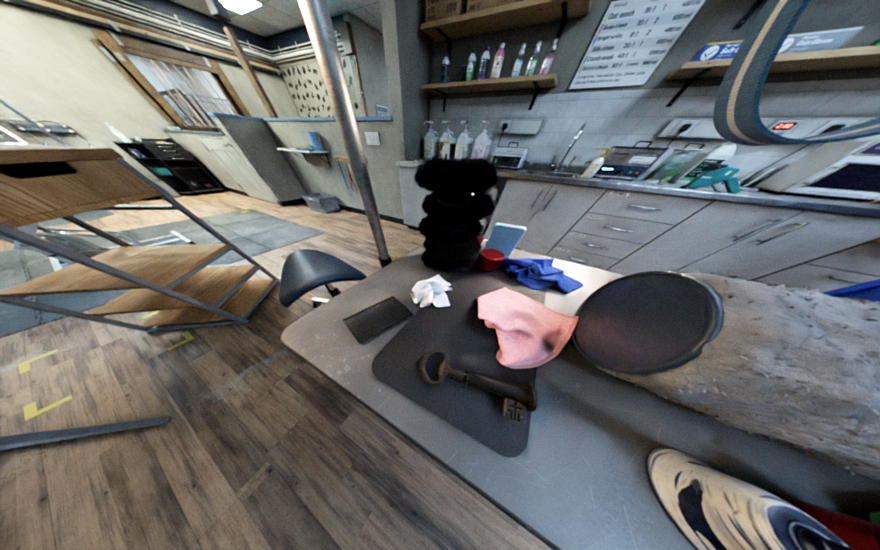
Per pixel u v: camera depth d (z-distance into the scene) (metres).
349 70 2.757
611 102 1.099
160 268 0.750
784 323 0.115
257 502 0.514
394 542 0.473
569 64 1.070
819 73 0.793
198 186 3.127
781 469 0.170
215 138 2.181
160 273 0.724
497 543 0.478
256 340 0.923
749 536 0.116
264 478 0.551
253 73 1.776
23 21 1.781
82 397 0.695
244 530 0.477
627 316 0.200
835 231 0.805
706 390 0.134
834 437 0.116
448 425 0.186
